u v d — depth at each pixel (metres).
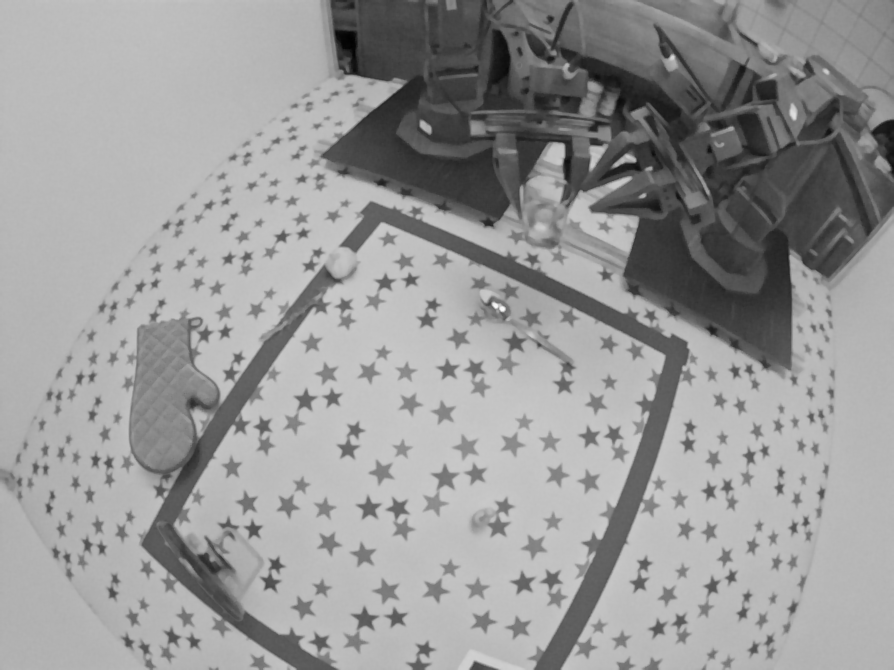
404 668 0.423
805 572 0.456
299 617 0.446
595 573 0.488
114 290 0.658
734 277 0.665
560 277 0.695
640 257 0.679
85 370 0.578
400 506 0.526
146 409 0.498
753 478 0.543
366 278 0.679
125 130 0.526
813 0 0.834
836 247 0.848
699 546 0.498
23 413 0.490
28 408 0.503
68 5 0.265
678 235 0.711
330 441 0.560
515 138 0.430
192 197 0.767
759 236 0.597
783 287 0.677
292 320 0.633
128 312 0.636
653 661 0.420
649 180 0.340
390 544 0.502
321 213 0.742
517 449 0.566
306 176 0.788
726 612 0.444
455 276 0.686
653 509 0.527
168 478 0.514
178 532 0.377
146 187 0.645
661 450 0.567
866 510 0.385
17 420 0.475
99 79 0.408
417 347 0.628
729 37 1.089
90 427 0.532
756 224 0.592
